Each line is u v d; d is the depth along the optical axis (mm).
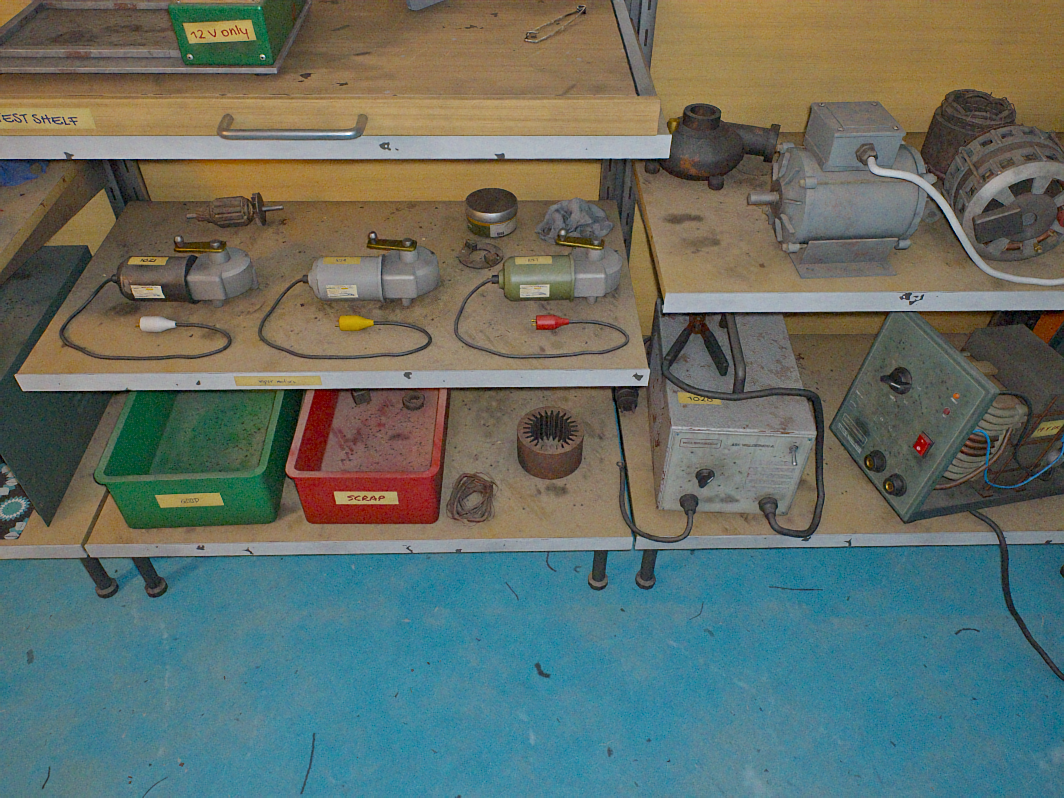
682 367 1205
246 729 1180
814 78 1248
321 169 1329
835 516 1250
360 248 1246
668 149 905
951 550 1427
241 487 1161
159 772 1135
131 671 1243
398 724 1189
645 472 1309
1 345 1159
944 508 1179
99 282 1174
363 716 1197
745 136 1180
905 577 1385
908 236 987
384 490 1169
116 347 1070
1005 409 1124
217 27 840
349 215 1315
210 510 1191
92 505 1246
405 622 1310
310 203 1341
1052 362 1166
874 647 1289
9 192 1120
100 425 1370
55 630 1292
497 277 1129
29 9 964
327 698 1216
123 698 1212
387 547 1212
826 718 1204
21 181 1139
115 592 1340
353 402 1412
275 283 1178
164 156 894
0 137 874
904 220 966
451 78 888
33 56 879
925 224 1090
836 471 1316
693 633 1302
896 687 1240
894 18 1190
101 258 1218
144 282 1095
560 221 1255
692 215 1099
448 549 1220
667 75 1238
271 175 1334
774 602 1346
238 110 850
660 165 1175
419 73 897
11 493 1260
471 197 1273
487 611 1326
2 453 1106
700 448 1137
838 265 1011
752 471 1165
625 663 1263
